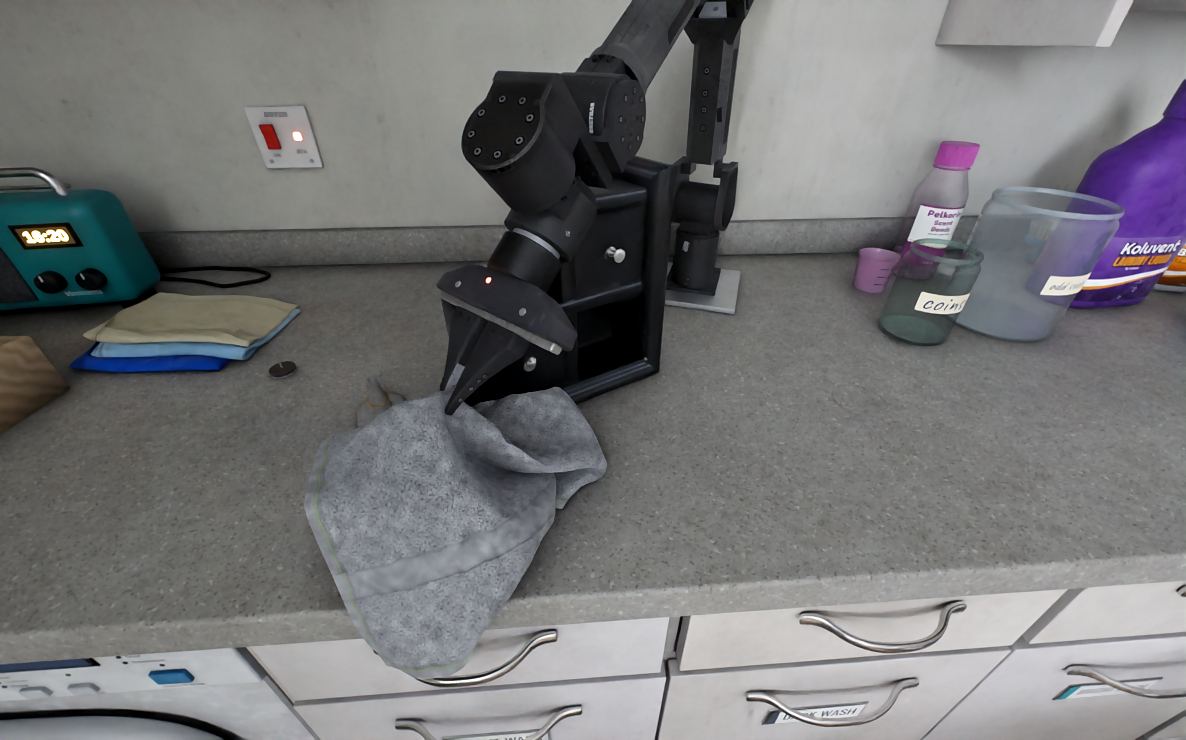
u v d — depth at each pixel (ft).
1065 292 1.916
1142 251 2.147
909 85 2.477
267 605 1.095
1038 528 1.274
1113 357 1.962
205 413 1.654
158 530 1.261
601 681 1.545
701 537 1.248
